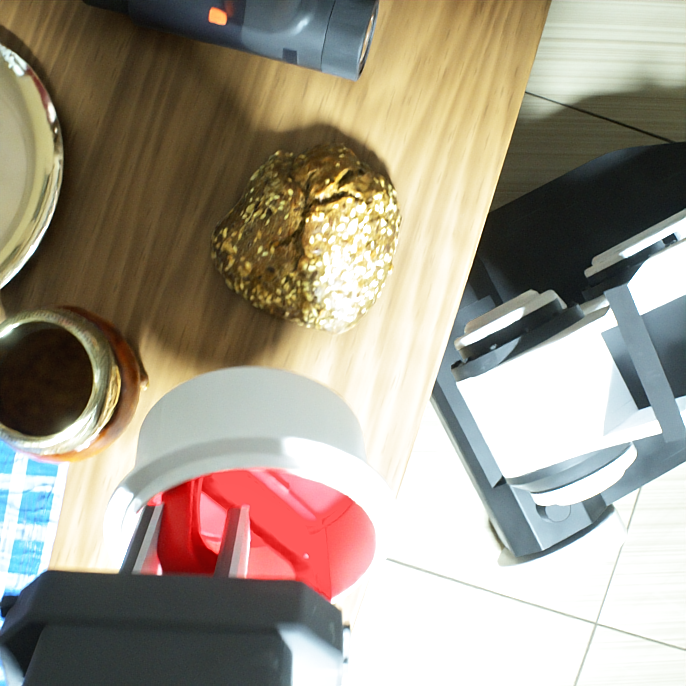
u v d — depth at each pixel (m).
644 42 1.397
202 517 0.438
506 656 1.340
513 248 1.208
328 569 0.424
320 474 0.354
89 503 0.529
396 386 0.530
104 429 0.441
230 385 0.385
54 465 0.529
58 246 0.539
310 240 0.493
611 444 0.699
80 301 0.537
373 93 0.542
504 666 1.339
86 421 0.420
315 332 0.533
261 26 0.491
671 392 0.636
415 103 0.541
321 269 0.497
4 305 0.537
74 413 0.499
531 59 0.542
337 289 0.501
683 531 1.348
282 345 0.533
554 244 1.208
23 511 0.528
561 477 0.762
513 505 1.152
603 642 1.339
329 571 0.427
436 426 1.364
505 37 0.543
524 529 1.151
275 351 0.533
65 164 0.542
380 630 1.346
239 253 0.510
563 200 1.211
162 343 0.534
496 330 0.776
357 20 0.490
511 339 0.775
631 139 1.387
